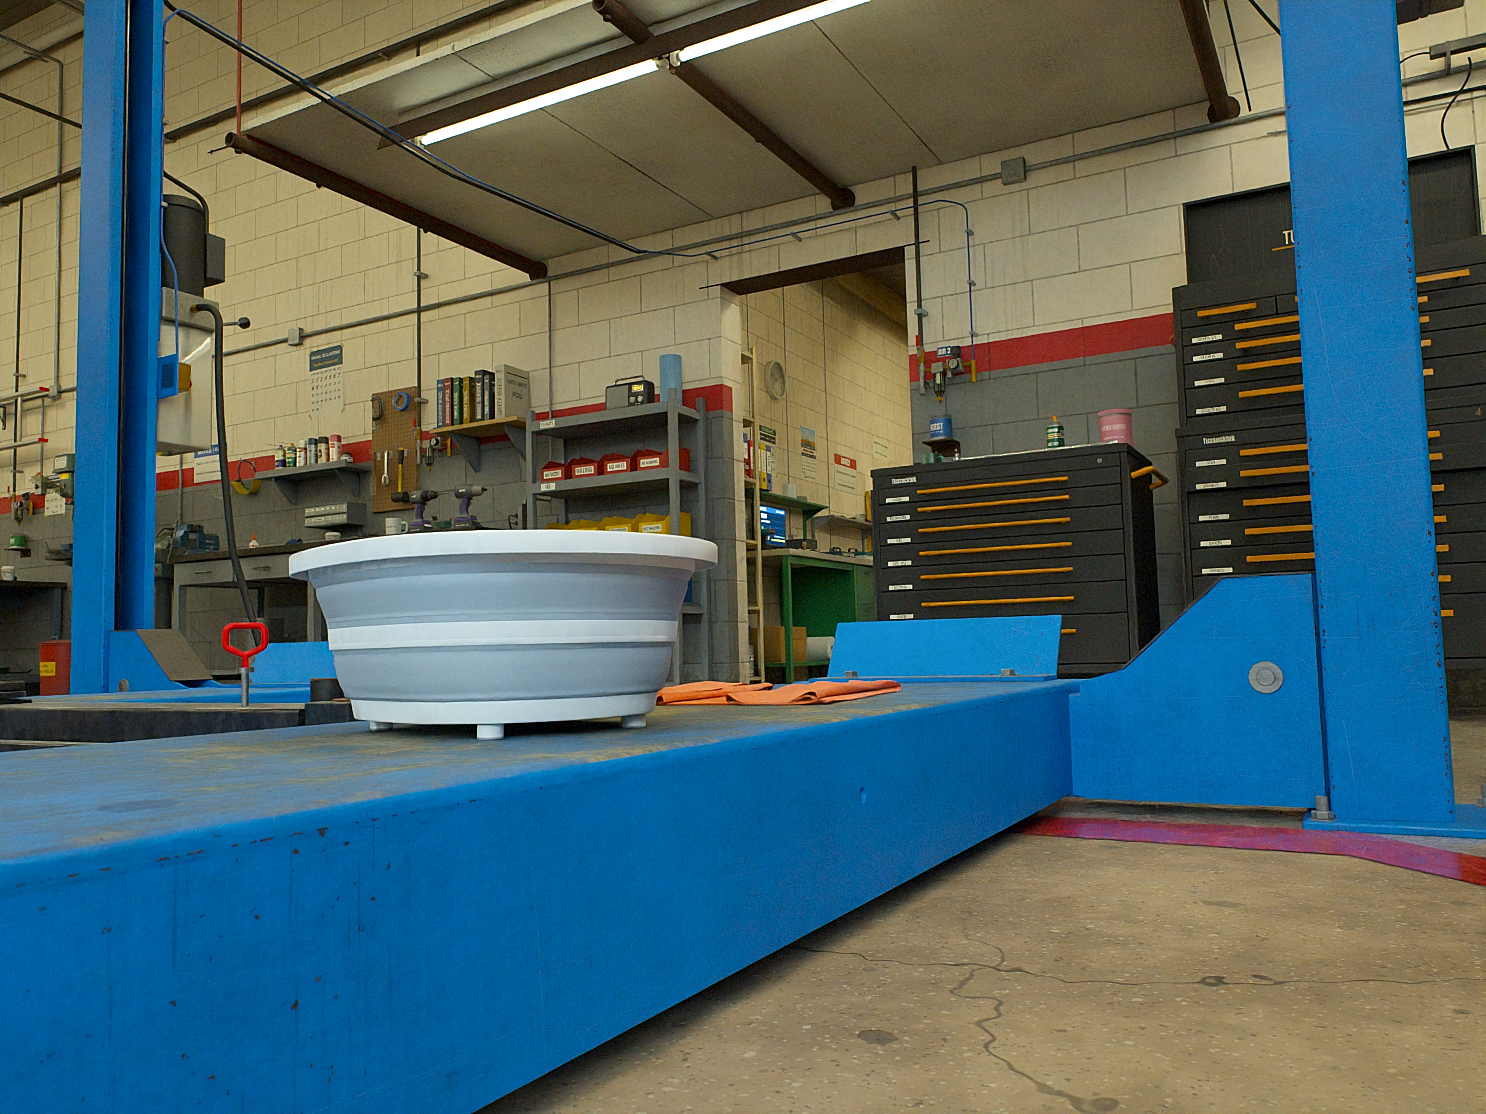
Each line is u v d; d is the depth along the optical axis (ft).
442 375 21.491
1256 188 13.365
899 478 13.839
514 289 20.727
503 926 2.056
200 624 24.606
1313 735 5.356
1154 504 15.018
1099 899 3.879
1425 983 2.862
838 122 15.307
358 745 2.822
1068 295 15.735
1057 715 5.714
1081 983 2.934
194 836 1.538
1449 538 10.998
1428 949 3.167
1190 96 14.808
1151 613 13.311
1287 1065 2.339
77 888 1.392
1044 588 12.896
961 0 12.466
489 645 2.845
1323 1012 2.662
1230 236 13.619
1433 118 13.686
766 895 2.931
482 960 2.003
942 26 12.981
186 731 4.823
